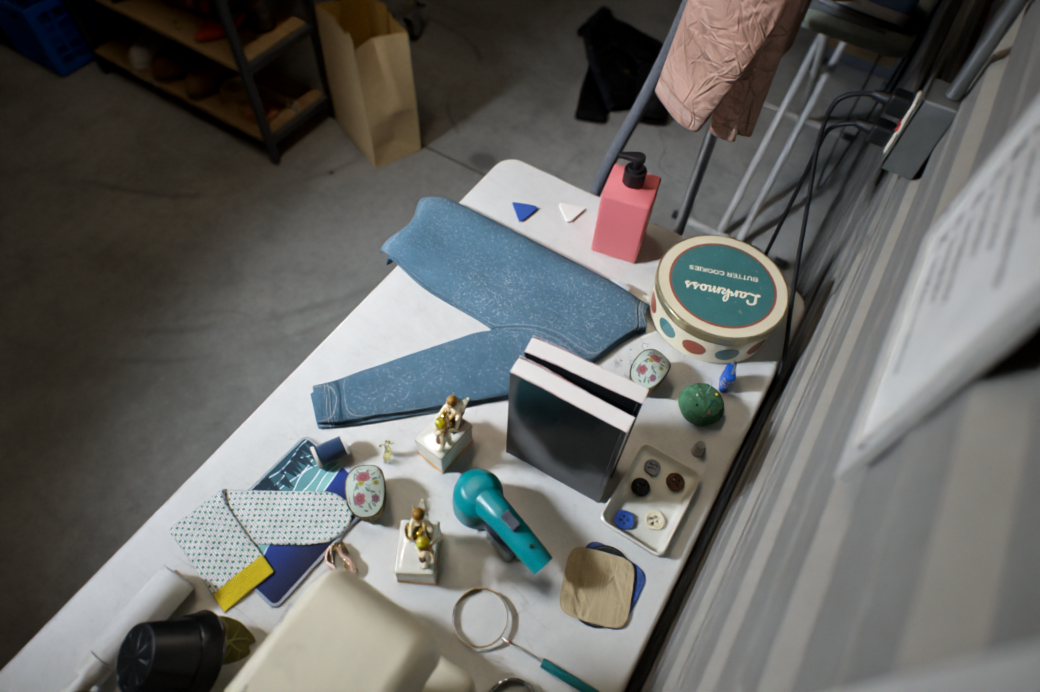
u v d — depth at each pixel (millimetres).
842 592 320
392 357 951
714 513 973
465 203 1130
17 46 2449
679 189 2242
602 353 958
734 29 819
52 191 2109
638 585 787
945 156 680
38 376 1738
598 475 780
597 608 768
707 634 564
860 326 691
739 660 431
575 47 2679
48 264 1945
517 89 2509
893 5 1240
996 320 285
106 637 692
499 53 2633
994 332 280
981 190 440
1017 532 205
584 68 2602
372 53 1940
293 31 2042
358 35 2167
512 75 2556
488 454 874
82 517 1538
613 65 2557
